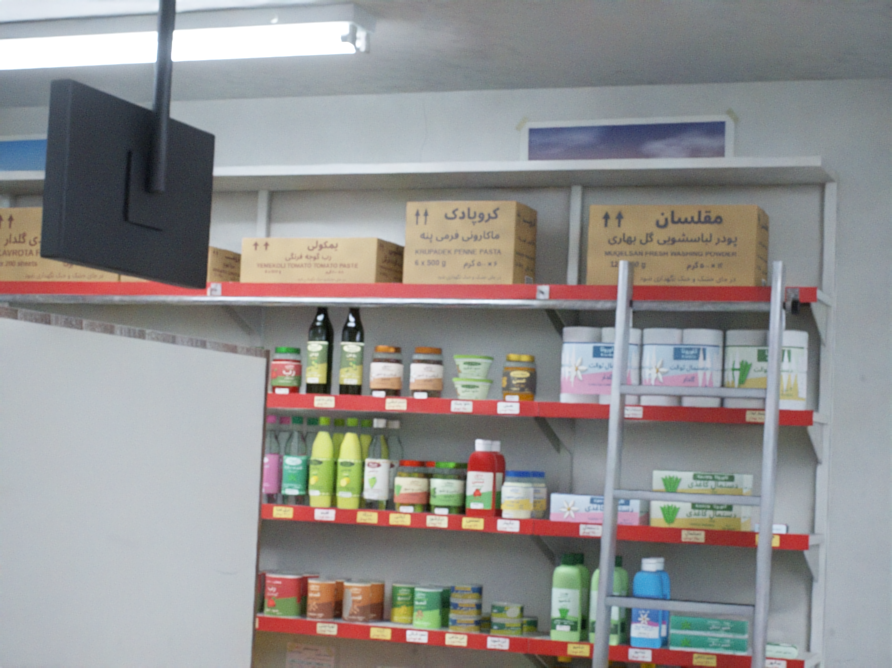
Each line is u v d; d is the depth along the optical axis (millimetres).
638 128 4858
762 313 4679
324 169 4855
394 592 4831
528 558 4854
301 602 4929
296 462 4855
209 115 5340
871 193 4620
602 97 4904
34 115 5565
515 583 4861
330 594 4806
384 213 5090
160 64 3075
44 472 2892
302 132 5224
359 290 4793
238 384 3513
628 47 4434
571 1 4019
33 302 5112
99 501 3047
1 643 2787
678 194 4786
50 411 2905
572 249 4847
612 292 4541
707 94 4798
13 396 2808
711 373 4473
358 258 4820
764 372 4414
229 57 4751
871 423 4573
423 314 5022
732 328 4705
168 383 3259
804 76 4660
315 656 5073
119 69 4961
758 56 4462
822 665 4536
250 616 3576
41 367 2879
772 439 4220
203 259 3282
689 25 4185
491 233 4706
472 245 4722
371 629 4701
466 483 4797
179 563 3307
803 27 4150
